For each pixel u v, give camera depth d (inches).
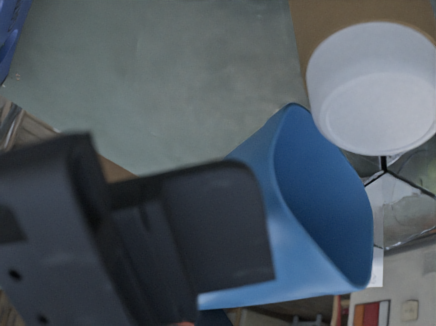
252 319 154.77
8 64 10.19
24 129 70.95
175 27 8.54
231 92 10.13
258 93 9.96
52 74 10.73
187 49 9.09
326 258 4.04
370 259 5.02
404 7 3.57
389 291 78.06
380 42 3.42
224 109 10.78
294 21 4.92
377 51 3.39
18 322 97.78
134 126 12.33
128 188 2.62
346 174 6.12
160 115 11.57
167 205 2.60
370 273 4.78
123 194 2.54
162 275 2.56
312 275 4.28
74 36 9.23
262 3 7.53
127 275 2.40
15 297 2.34
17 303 2.37
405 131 4.08
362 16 3.59
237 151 5.38
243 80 9.66
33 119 66.92
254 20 7.97
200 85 10.12
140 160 14.13
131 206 2.35
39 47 9.75
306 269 4.24
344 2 3.81
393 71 3.33
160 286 2.60
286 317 171.93
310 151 6.10
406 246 80.33
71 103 11.86
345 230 5.96
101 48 9.50
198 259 2.90
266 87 9.70
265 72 9.26
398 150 4.38
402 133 4.13
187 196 2.67
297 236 3.97
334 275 4.15
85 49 9.61
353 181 6.12
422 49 3.40
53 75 10.76
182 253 2.76
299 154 6.18
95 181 2.14
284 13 7.63
